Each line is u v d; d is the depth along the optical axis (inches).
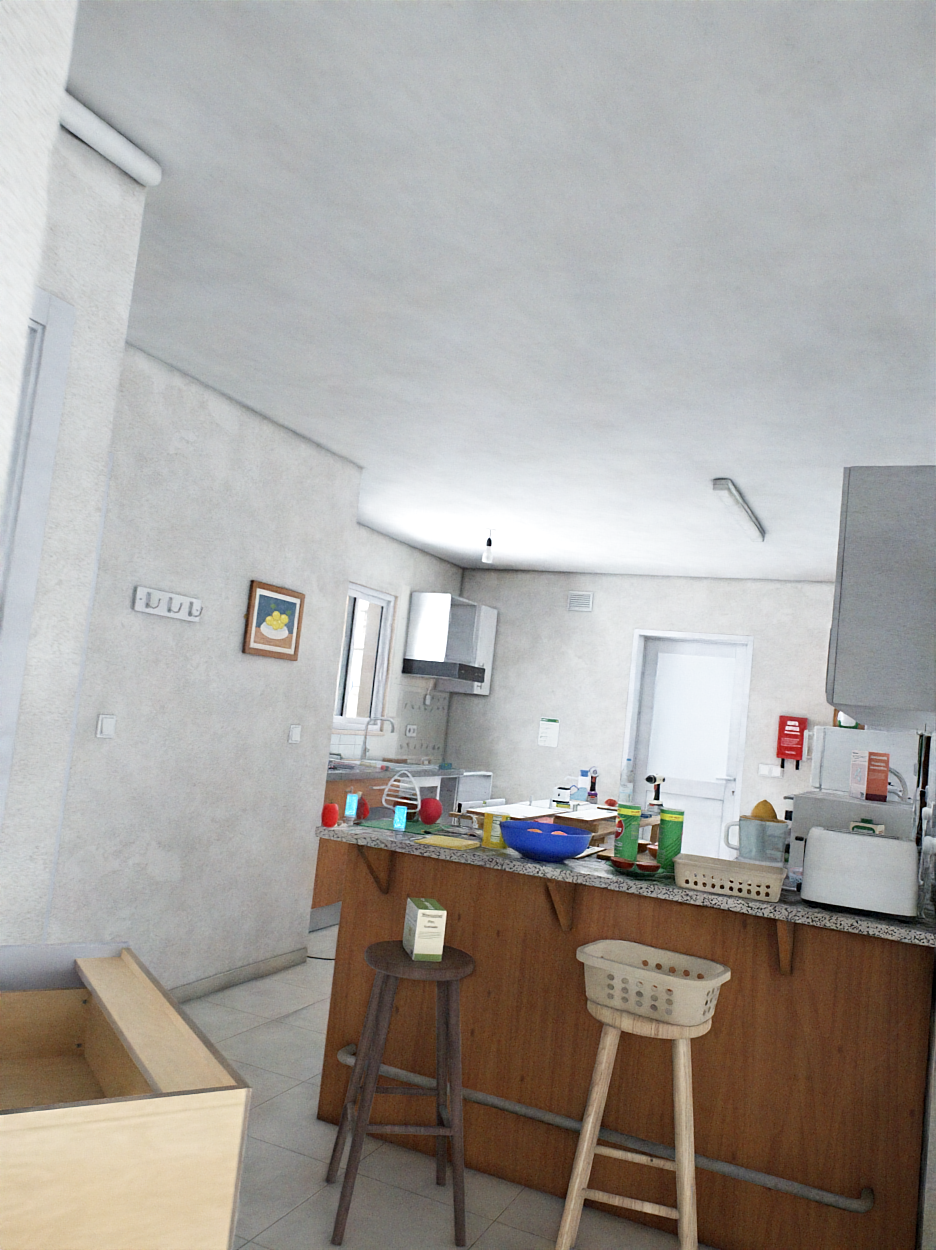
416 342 127.53
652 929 106.49
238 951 171.94
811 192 83.46
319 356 136.67
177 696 153.85
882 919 93.19
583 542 255.50
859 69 67.83
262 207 96.17
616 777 294.10
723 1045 102.07
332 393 152.68
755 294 103.58
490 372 135.78
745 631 283.57
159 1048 47.29
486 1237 97.63
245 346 135.82
